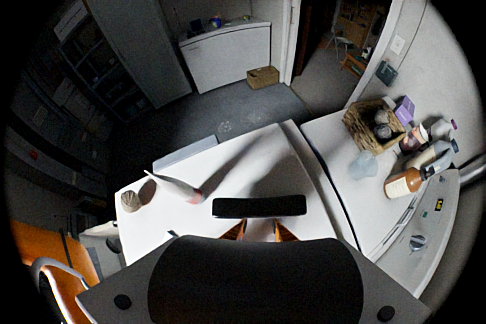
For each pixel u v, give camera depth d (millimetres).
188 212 304
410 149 269
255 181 320
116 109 2126
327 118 398
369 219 264
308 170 340
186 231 286
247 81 1787
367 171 317
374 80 543
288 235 124
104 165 1405
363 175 315
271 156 341
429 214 148
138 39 796
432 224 113
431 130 187
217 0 1015
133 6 437
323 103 1578
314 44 2401
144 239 279
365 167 322
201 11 1106
